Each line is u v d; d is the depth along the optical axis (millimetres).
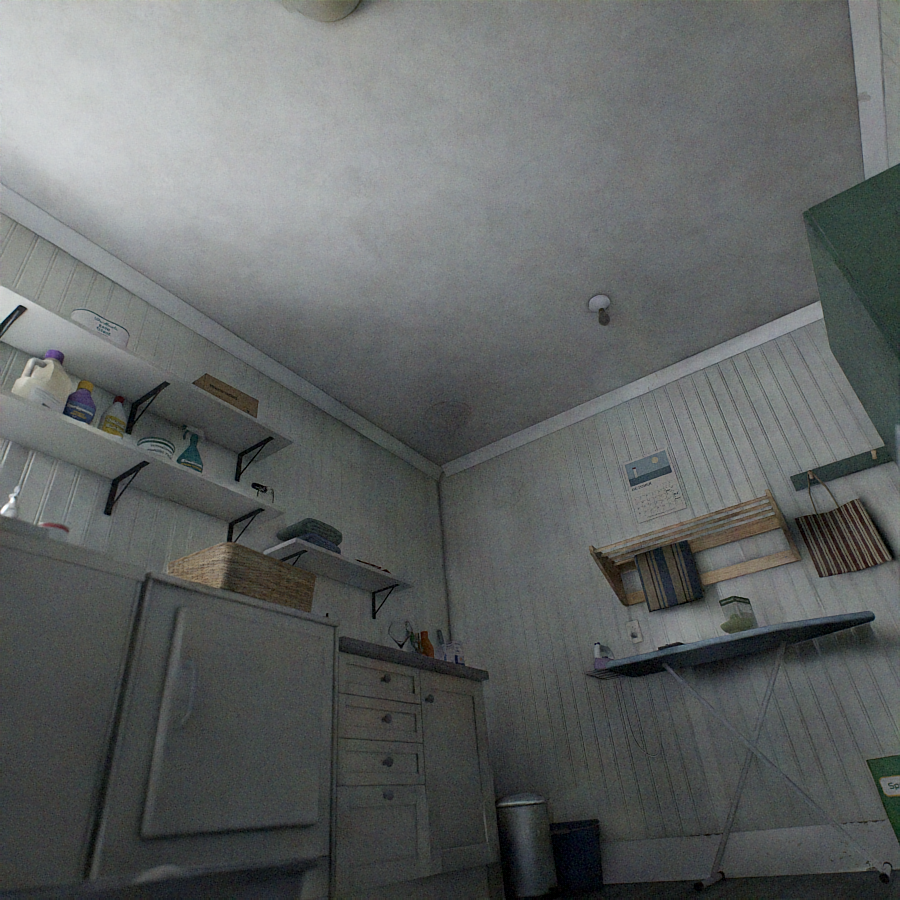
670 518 3293
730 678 2808
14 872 1065
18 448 2038
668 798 2752
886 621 2557
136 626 1436
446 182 2457
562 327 3253
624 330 3318
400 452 4097
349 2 1815
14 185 2300
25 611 1235
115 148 2216
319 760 1688
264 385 3215
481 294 2997
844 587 2696
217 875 909
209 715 1463
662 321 3283
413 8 1922
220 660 1545
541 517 3776
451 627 3824
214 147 2247
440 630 3698
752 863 2471
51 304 2343
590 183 2519
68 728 1221
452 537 4123
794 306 3273
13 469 2000
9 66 1955
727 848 2540
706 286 3087
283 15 1905
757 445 3183
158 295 2784
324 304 2961
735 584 2964
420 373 3476
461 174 2432
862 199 1935
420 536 3942
